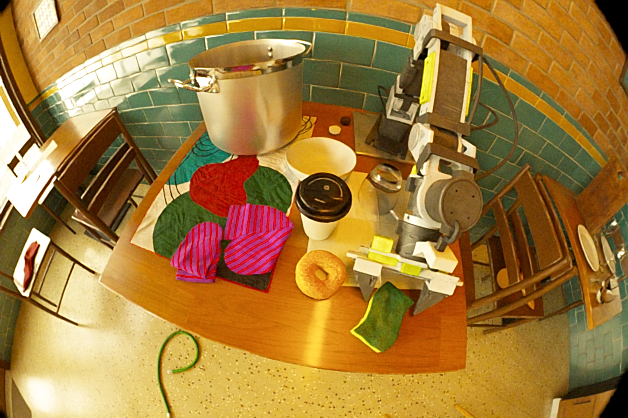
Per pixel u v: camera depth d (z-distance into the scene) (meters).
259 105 0.428
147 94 0.801
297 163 0.514
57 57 0.505
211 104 0.424
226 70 0.347
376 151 0.574
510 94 0.472
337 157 0.524
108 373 0.682
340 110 0.719
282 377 0.829
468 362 0.799
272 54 0.537
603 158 0.332
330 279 0.356
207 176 0.515
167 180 0.508
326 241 0.420
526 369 0.657
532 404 0.466
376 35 0.502
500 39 0.343
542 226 0.373
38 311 0.731
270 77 0.386
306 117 0.678
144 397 0.661
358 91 0.684
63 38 0.416
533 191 0.429
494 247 0.726
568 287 0.870
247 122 0.455
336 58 0.599
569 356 0.544
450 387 0.732
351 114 0.705
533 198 0.427
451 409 0.650
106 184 0.608
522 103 0.470
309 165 0.528
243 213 0.448
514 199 0.841
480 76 0.210
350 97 0.710
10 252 0.647
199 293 0.351
